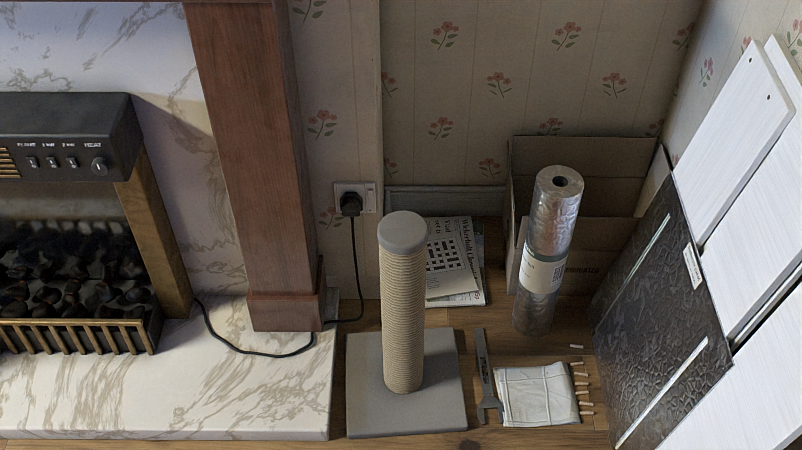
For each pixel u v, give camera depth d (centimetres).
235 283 181.8
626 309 166.1
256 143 137.5
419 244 134.4
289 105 132.8
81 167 137.4
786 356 111.7
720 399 127.0
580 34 169.2
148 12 128.4
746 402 119.8
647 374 152.6
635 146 187.7
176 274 170.7
